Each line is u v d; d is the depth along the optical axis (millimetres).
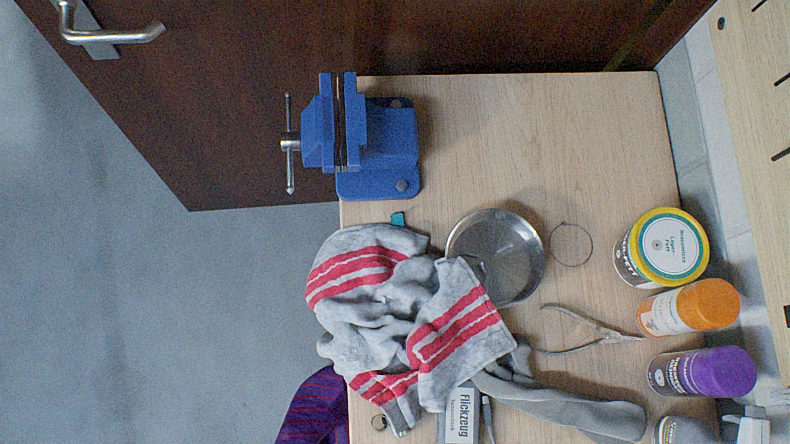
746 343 890
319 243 1878
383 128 952
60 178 1870
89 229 1839
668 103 1073
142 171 1893
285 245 1869
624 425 906
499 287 970
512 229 995
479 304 926
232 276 1835
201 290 1819
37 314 1769
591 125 1063
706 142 971
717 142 940
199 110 1235
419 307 953
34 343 1749
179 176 1573
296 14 958
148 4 898
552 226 1013
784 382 786
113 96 1147
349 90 910
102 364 1749
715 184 953
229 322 1802
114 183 1878
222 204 1824
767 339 845
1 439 1682
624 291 995
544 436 932
